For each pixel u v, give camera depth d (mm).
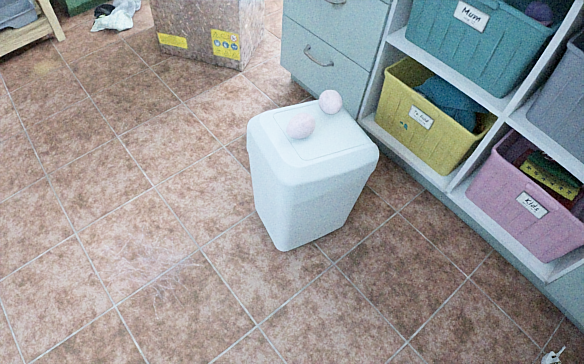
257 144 872
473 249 1195
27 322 1059
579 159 787
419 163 1244
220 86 1627
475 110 1165
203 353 1022
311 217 1005
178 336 1047
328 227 1147
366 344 1035
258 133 869
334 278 1143
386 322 1069
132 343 1035
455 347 1025
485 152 1077
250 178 1353
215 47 1617
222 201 1298
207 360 1012
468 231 1232
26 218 1258
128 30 1880
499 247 1173
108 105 1566
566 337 1024
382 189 1326
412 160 1251
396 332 1053
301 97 1589
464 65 922
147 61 1729
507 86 857
